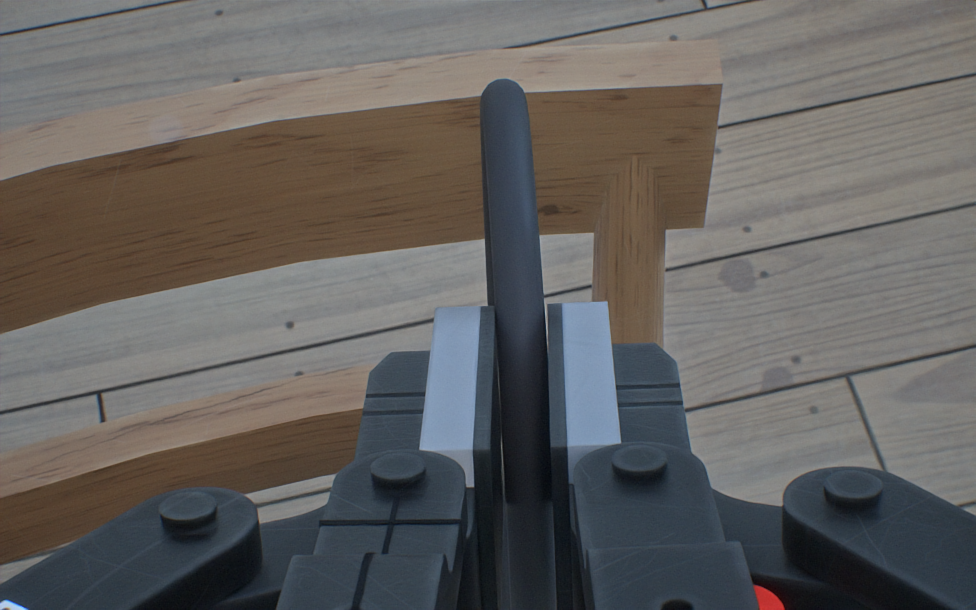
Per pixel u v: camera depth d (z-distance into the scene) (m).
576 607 0.173
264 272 1.610
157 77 1.726
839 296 1.585
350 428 0.698
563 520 0.180
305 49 1.739
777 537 0.167
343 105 0.589
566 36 1.741
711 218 1.630
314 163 0.607
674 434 0.186
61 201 0.594
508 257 0.206
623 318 0.676
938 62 1.715
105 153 0.581
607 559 0.146
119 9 1.770
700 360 1.555
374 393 0.198
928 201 1.634
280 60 1.733
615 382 0.197
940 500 0.162
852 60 1.718
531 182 0.212
